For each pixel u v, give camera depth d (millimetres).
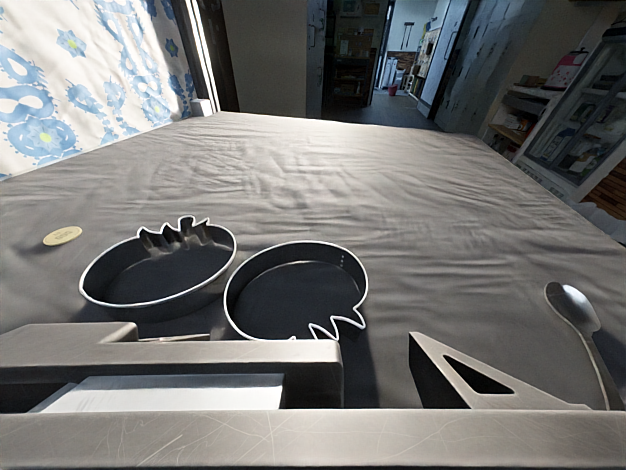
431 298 172
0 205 245
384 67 6979
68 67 333
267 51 1631
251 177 322
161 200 265
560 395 126
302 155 398
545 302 173
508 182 342
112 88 394
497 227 249
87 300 160
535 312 166
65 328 57
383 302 167
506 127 2082
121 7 390
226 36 1642
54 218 231
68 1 323
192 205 260
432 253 212
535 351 144
